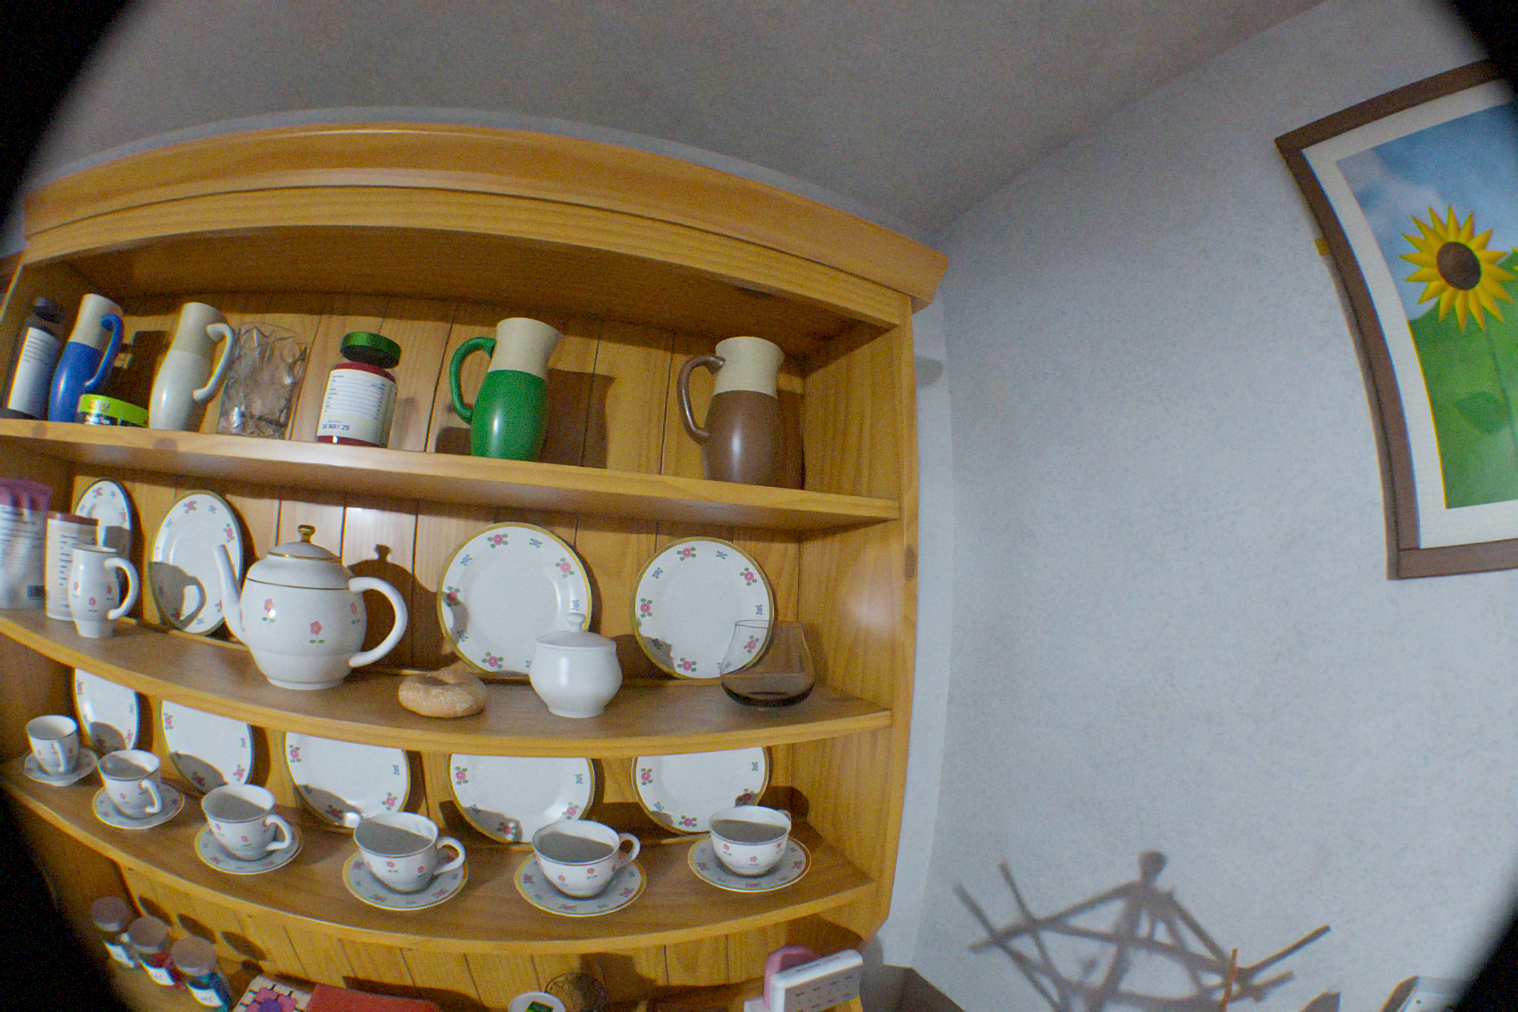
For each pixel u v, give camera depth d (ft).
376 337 1.026
